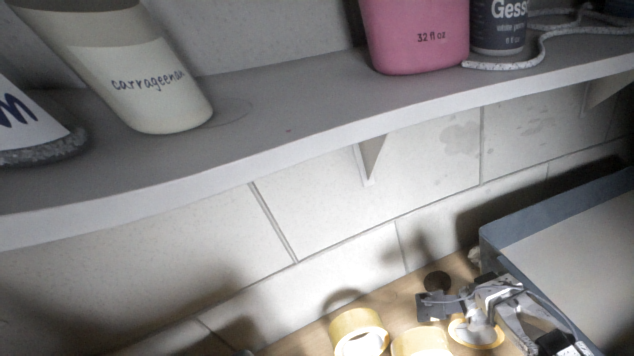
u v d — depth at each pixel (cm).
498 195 72.8
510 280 40.7
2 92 19.6
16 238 19.5
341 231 56.5
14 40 26.6
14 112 20.0
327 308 68.1
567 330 34.6
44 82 28.3
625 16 41.2
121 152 23.1
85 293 39.8
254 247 48.7
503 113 56.7
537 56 32.6
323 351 64.1
